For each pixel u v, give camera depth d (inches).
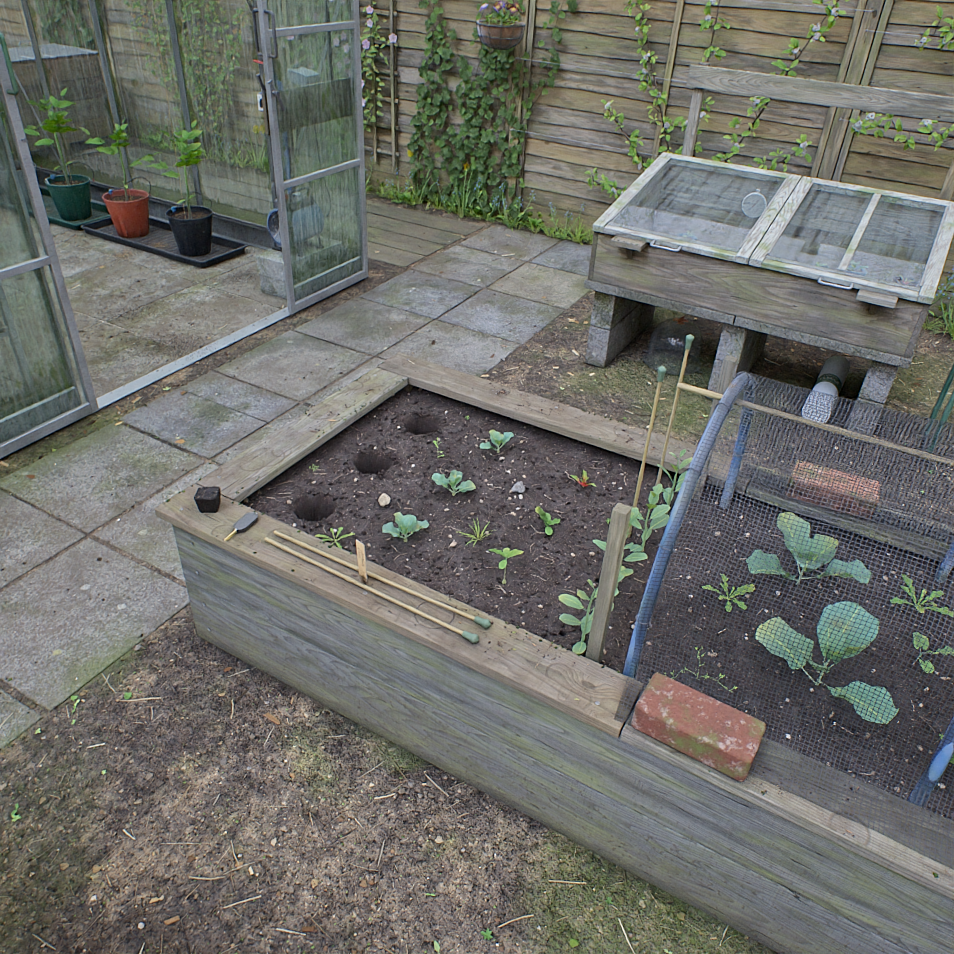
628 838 64.66
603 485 86.37
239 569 74.79
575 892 65.39
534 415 93.13
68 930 61.18
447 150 207.89
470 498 83.19
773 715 61.77
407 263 182.06
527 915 63.76
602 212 197.04
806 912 58.09
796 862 55.99
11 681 80.15
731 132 173.33
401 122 212.98
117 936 60.95
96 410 122.04
